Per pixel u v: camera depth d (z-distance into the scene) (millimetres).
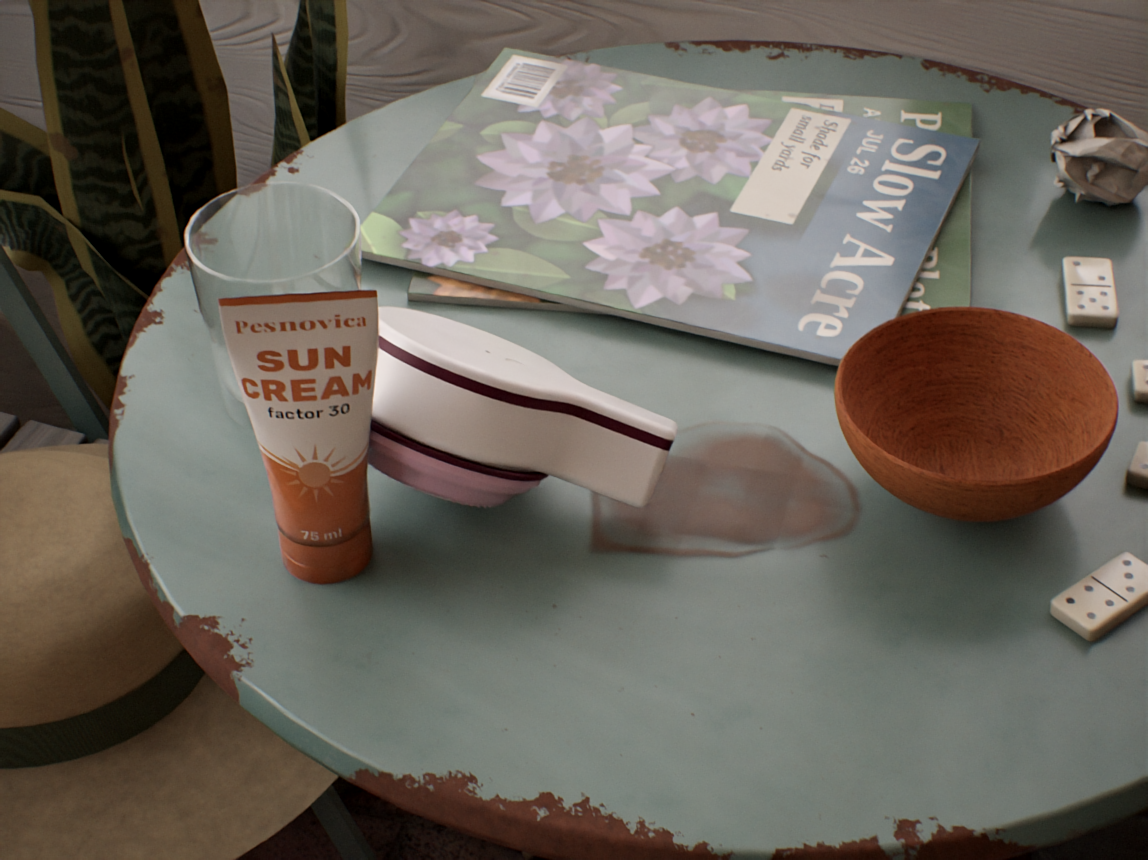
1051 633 953
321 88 1387
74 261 1525
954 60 1499
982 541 996
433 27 1595
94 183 1457
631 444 980
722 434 1054
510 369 975
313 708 928
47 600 1202
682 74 1292
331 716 925
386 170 1224
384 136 1249
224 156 1583
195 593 980
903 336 1034
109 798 1214
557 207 1177
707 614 965
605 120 1239
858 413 1016
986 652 945
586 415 979
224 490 1030
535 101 1255
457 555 995
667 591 976
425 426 953
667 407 1069
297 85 1533
